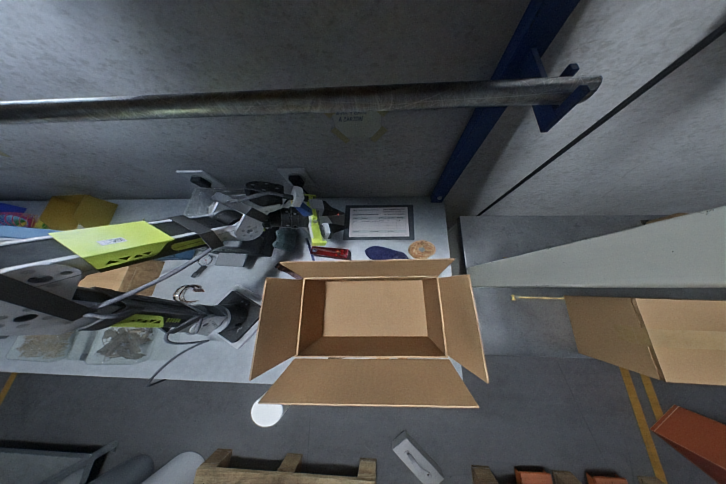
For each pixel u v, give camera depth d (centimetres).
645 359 39.2
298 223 39.8
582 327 51.7
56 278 18.0
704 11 22.0
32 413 120.3
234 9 22.4
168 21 23.5
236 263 55.1
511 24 23.3
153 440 112.5
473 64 27.5
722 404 104.4
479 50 25.9
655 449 100.0
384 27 23.8
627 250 20.9
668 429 98.6
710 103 32.6
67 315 20.0
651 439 101.4
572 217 65.2
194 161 50.1
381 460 104.3
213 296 57.9
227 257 55.9
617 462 99.2
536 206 73.8
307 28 24.0
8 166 53.5
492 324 56.0
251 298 55.5
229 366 51.5
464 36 24.5
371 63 27.6
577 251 26.3
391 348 41.0
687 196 64.3
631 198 66.3
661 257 18.3
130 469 101.5
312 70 28.6
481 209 77.3
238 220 32.2
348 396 26.6
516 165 49.7
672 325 39.2
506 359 116.4
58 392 123.4
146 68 28.7
